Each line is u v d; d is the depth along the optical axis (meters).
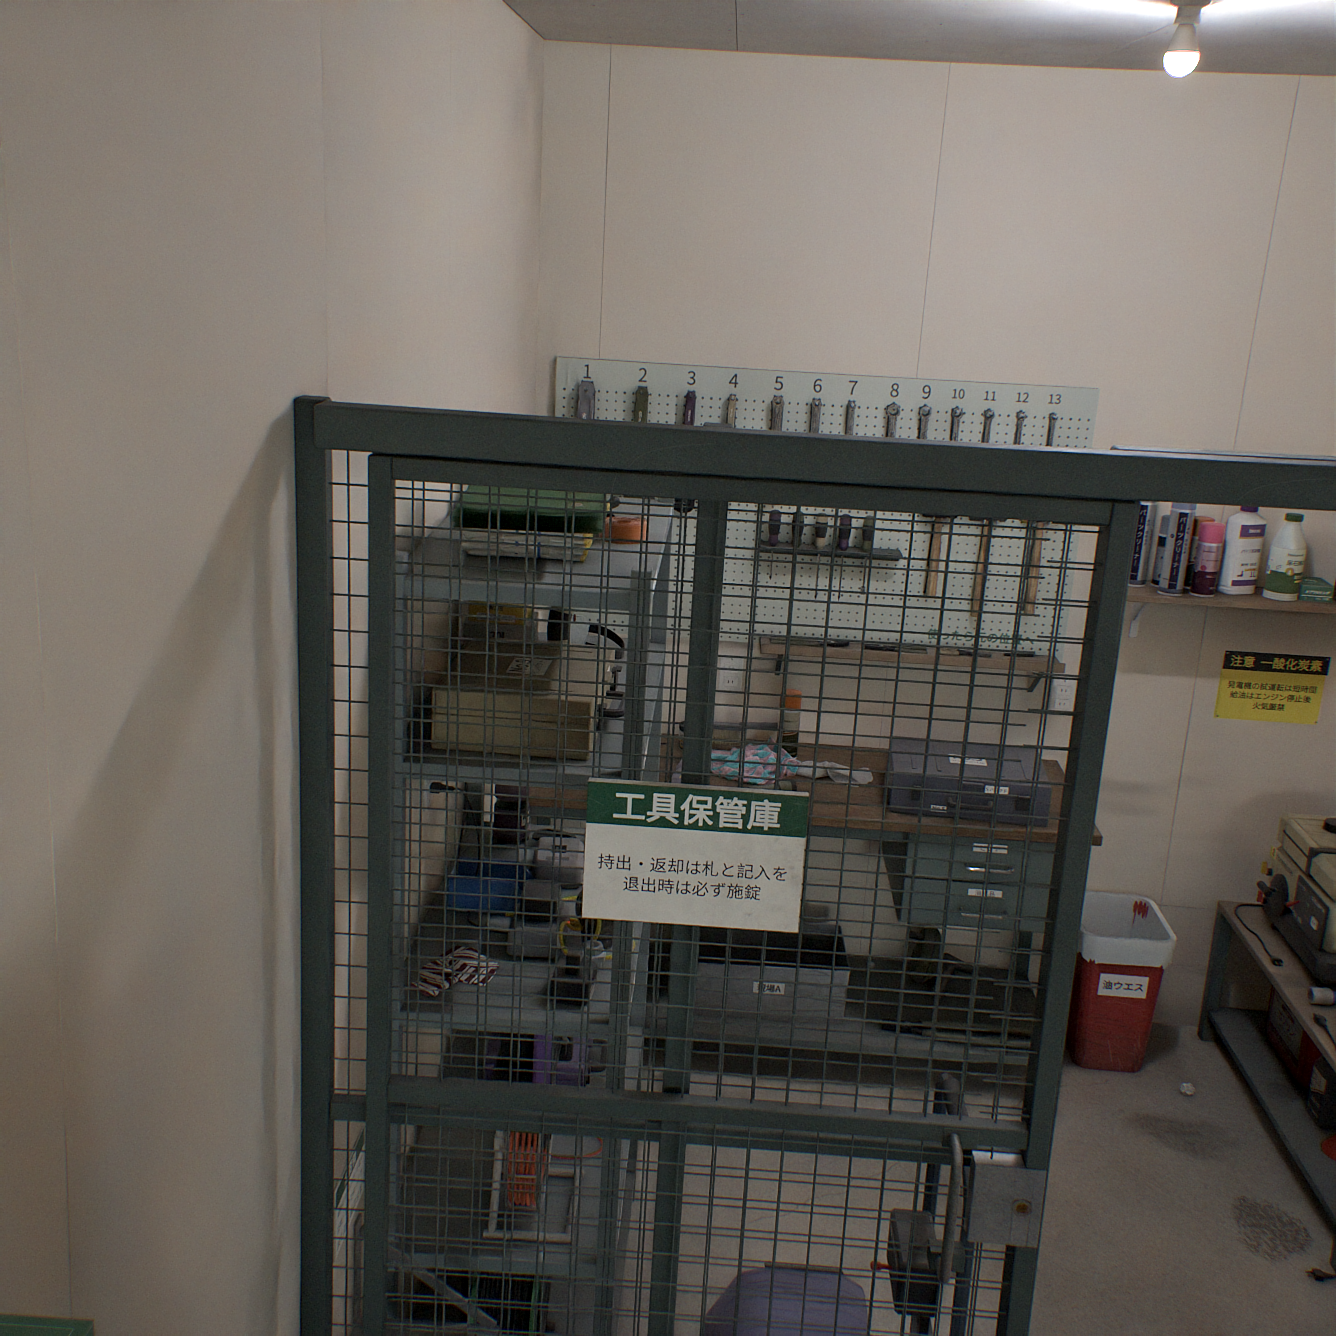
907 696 4.577
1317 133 4.107
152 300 1.478
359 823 2.488
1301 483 1.887
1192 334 4.257
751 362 4.323
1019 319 4.263
